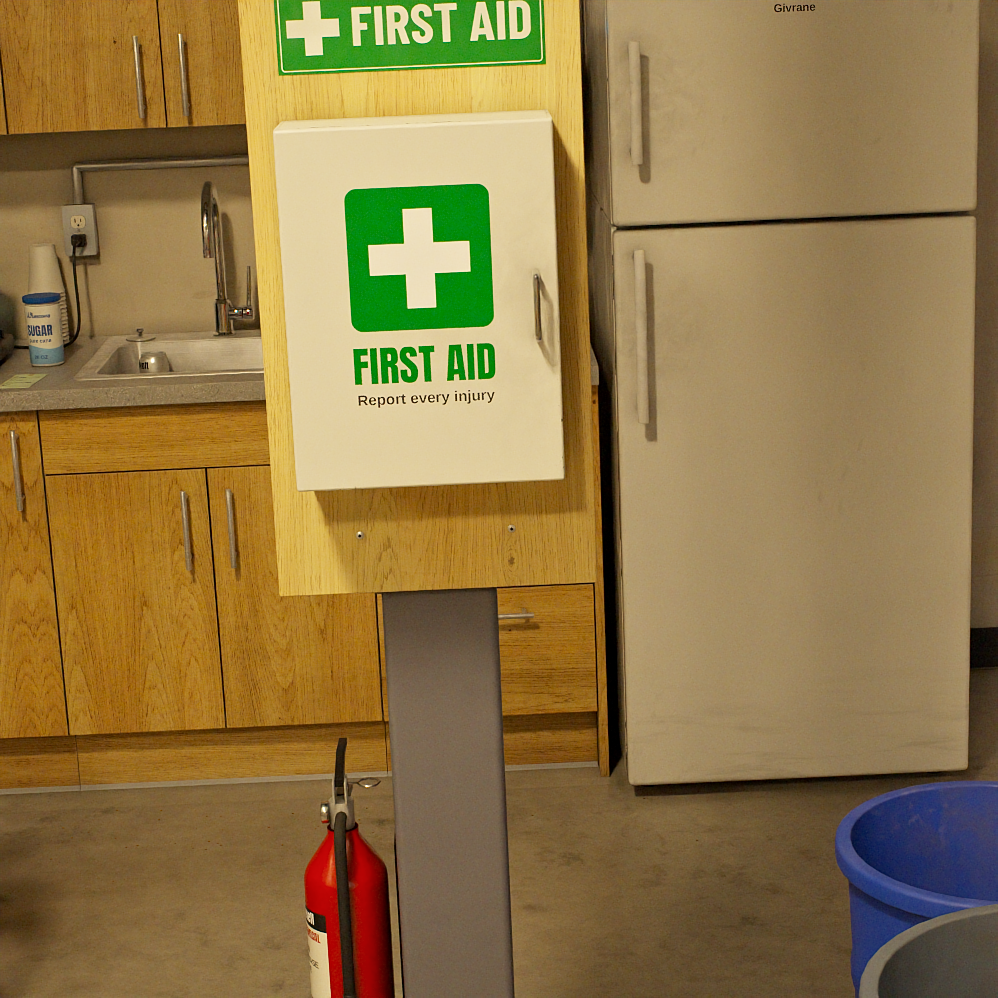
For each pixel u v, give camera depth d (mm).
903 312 4172
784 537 4282
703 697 4364
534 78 2385
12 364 4595
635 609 4314
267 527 4420
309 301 2313
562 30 2373
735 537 4280
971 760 4580
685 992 3624
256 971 3765
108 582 4443
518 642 4494
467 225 2295
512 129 2271
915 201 4117
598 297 4684
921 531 4285
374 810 4451
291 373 2333
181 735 4600
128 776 4621
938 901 2664
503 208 2292
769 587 4308
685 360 4187
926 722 4388
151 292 4886
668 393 4203
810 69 4050
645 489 4251
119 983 3743
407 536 2516
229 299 4894
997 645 5140
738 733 4386
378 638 4507
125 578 4441
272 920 3962
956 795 3019
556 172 2412
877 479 4256
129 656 4484
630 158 4085
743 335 4177
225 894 4081
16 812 4521
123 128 4475
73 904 4066
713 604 4314
